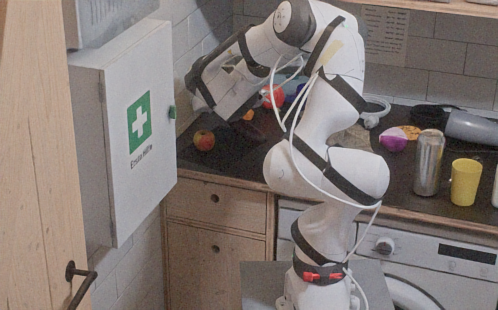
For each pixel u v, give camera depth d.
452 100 2.523
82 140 1.707
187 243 2.338
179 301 2.447
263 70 2.049
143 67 1.778
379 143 2.340
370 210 2.090
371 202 1.630
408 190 2.105
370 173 1.604
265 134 2.382
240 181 2.156
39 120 1.412
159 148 1.934
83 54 1.683
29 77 1.314
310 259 1.709
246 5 2.611
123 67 1.687
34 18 1.307
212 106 2.053
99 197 1.760
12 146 1.286
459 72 2.477
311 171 1.619
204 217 2.277
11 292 1.385
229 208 2.235
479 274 2.069
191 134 2.375
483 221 1.977
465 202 2.032
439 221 2.013
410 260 2.118
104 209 1.770
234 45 1.937
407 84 2.548
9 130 1.271
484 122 2.296
